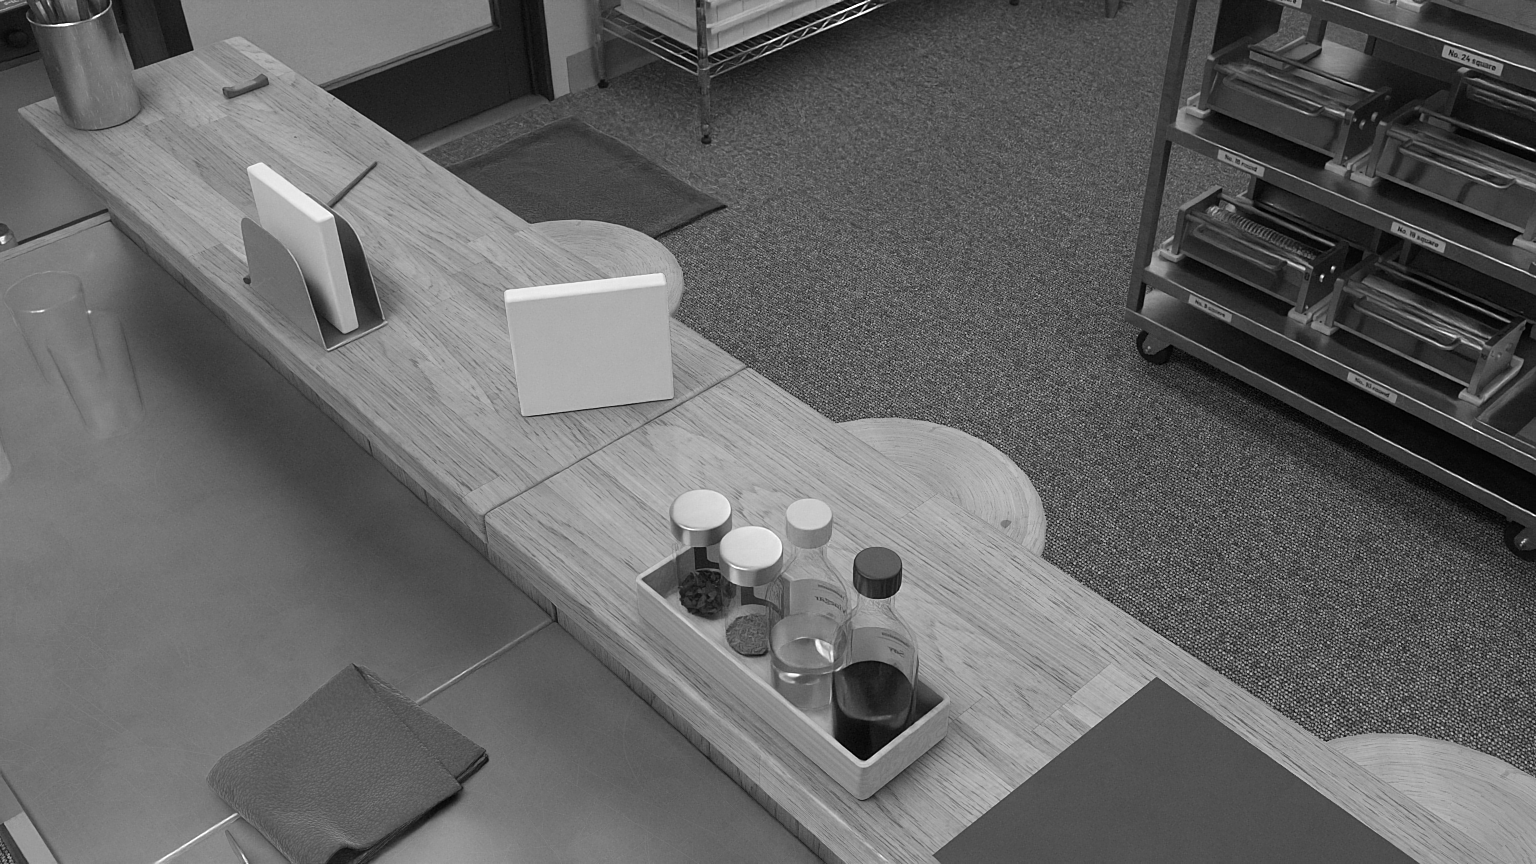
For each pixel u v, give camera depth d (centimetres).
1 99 296.2
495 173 360.5
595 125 379.5
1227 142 258.7
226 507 136.2
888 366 299.7
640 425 120.8
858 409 289.3
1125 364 298.8
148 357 154.1
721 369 126.0
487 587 127.7
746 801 110.3
